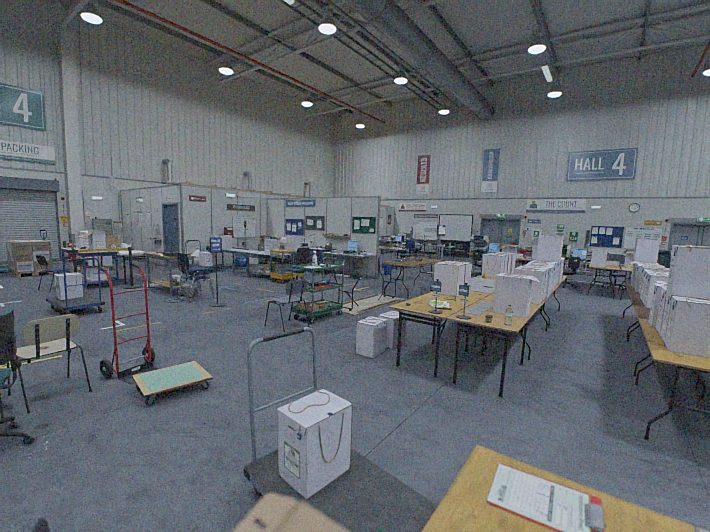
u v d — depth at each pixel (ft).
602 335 17.768
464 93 46.476
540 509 3.496
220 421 9.161
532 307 13.412
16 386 10.419
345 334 16.810
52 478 6.800
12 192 35.697
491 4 35.972
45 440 7.967
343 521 5.418
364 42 45.012
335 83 58.945
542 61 47.975
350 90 61.915
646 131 45.099
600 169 48.499
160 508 6.256
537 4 34.538
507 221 57.349
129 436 8.325
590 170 49.236
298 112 67.565
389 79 55.162
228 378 11.699
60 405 9.514
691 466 7.720
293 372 12.366
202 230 37.110
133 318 18.170
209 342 15.062
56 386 10.572
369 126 71.109
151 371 10.958
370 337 13.891
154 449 7.900
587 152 49.231
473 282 18.951
